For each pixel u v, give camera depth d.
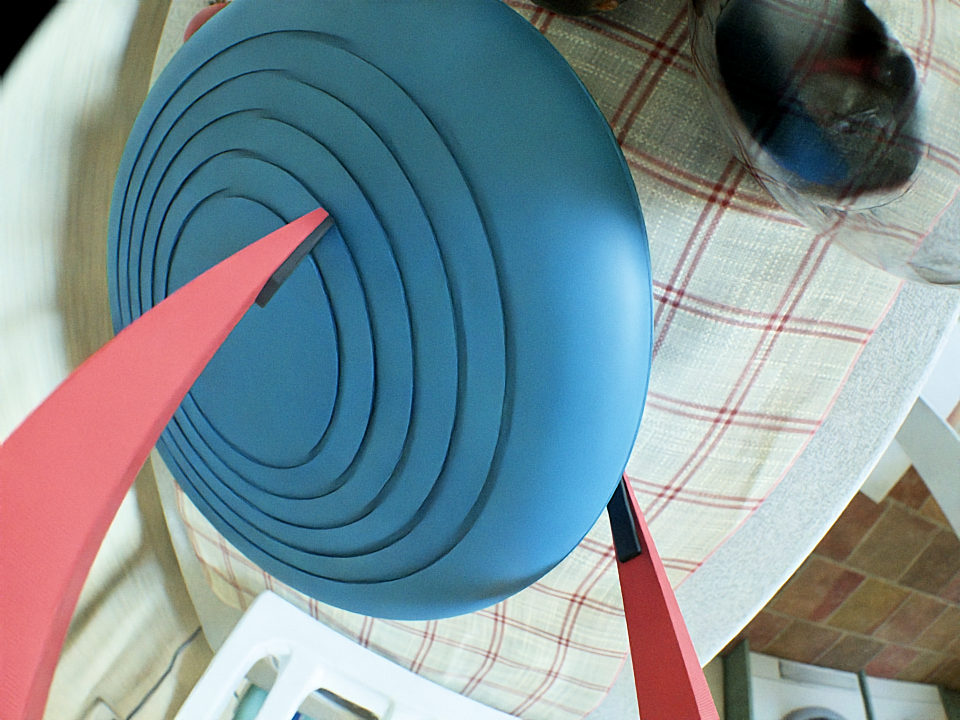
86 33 0.117
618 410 0.093
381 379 0.102
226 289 0.053
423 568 0.124
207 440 0.137
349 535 0.128
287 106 0.083
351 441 0.113
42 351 0.199
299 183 0.090
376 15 0.070
